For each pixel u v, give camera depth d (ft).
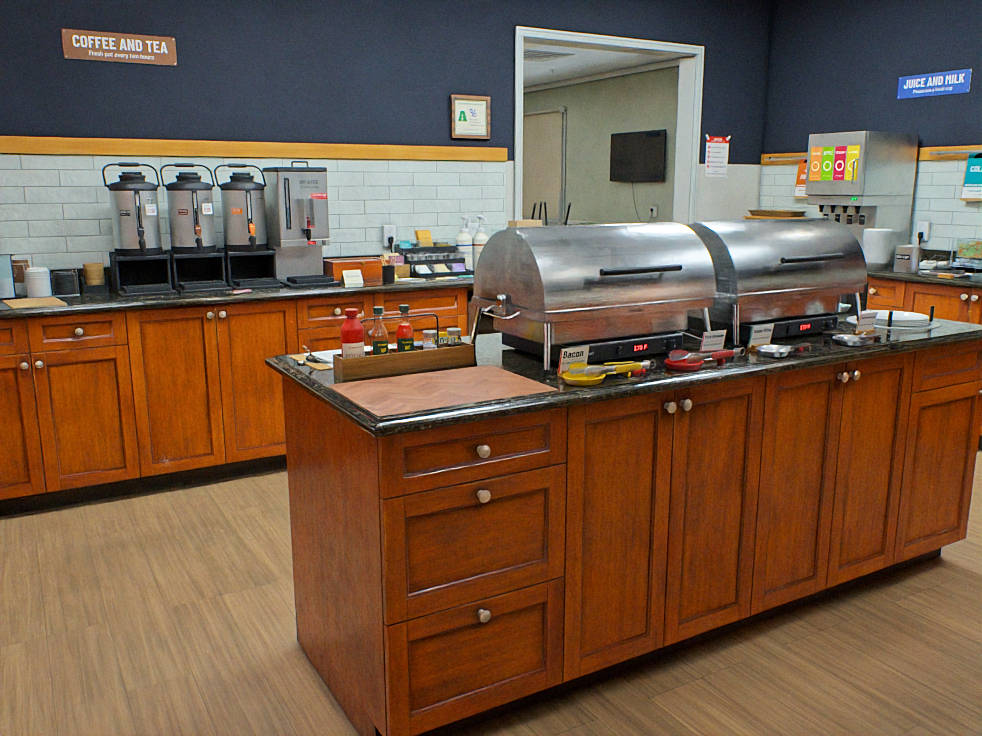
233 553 10.672
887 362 8.821
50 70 12.688
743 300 8.383
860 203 16.349
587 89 34.594
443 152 16.125
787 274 8.652
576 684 7.790
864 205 16.353
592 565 7.258
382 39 15.189
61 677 7.985
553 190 37.257
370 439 6.146
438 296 14.431
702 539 7.904
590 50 27.965
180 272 13.837
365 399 6.438
